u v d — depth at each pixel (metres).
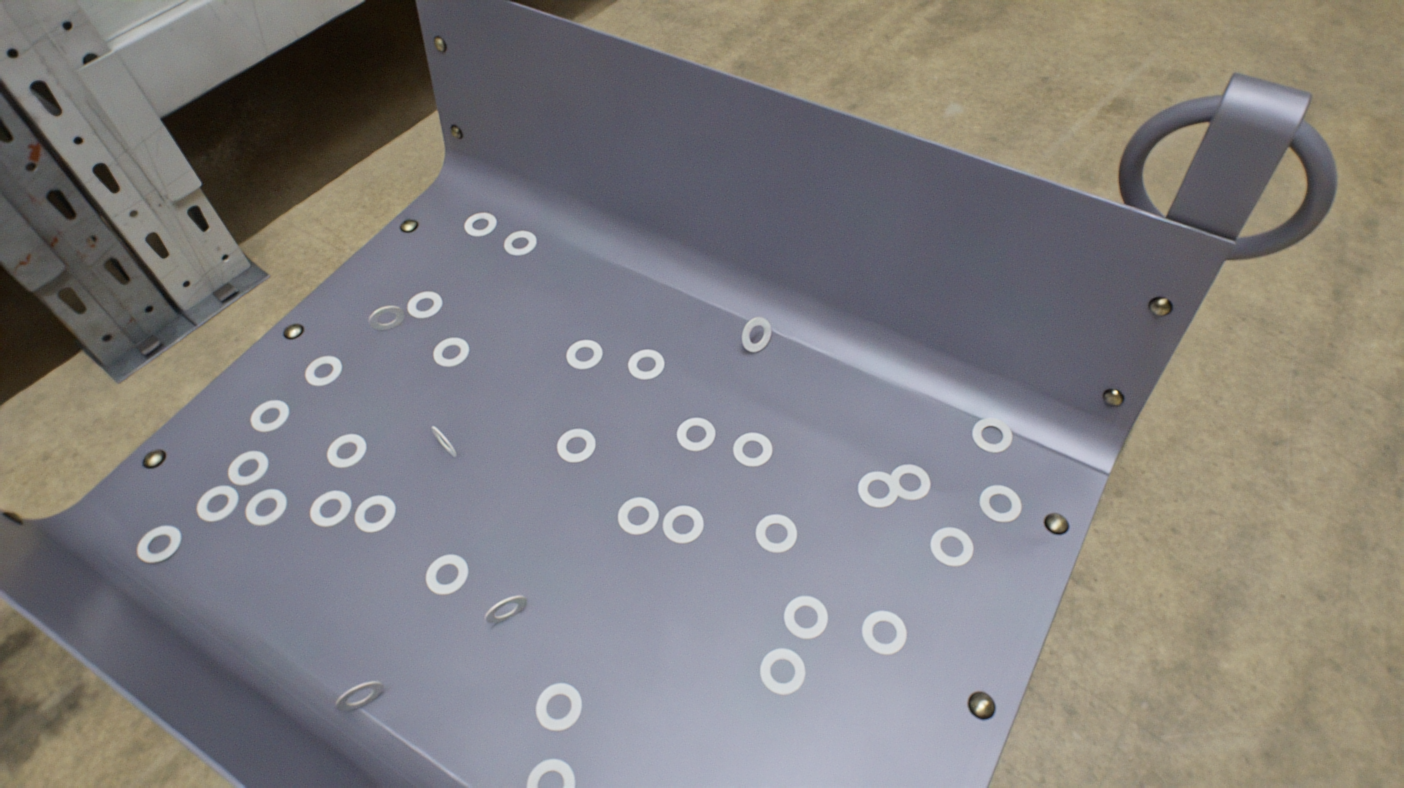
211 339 0.686
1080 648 0.522
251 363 0.590
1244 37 0.864
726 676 0.458
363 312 0.613
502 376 0.576
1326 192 0.400
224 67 0.634
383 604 0.487
